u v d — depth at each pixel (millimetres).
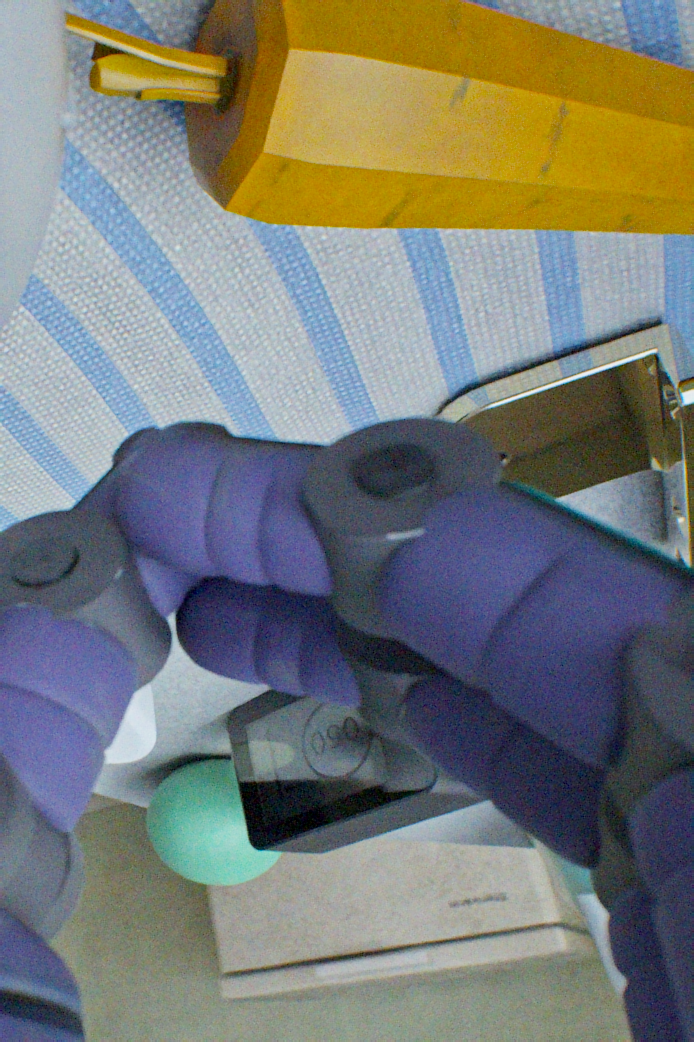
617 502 252
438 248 164
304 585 61
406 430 57
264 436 206
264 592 73
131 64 109
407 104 108
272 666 73
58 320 172
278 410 200
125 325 173
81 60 127
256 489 59
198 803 386
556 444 210
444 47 106
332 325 179
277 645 72
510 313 182
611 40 129
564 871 528
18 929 55
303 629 71
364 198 119
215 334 177
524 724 61
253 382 190
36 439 202
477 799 300
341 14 102
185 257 160
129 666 68
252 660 74
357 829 323
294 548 58
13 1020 51
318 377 193
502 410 196
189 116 124
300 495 57
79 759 64
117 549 68
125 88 111
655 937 52
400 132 110
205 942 2871
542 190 122
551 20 126
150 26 122
